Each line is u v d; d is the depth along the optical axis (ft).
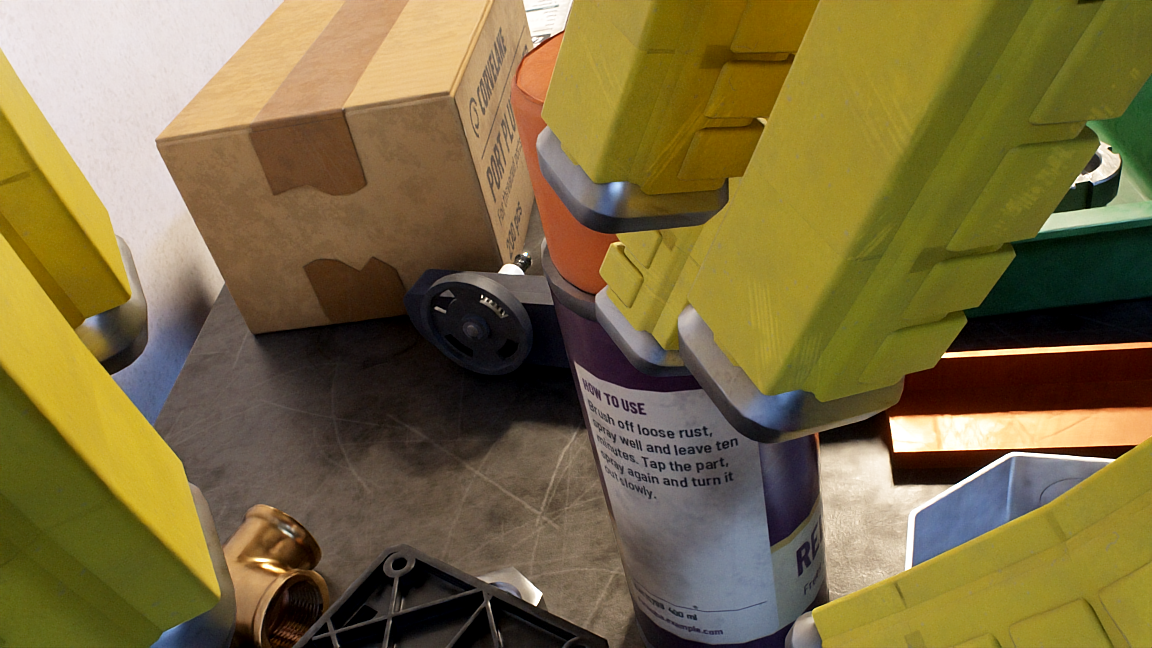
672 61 0.290
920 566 0.356
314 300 1.650
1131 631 0.288
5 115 0.208
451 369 1.518
